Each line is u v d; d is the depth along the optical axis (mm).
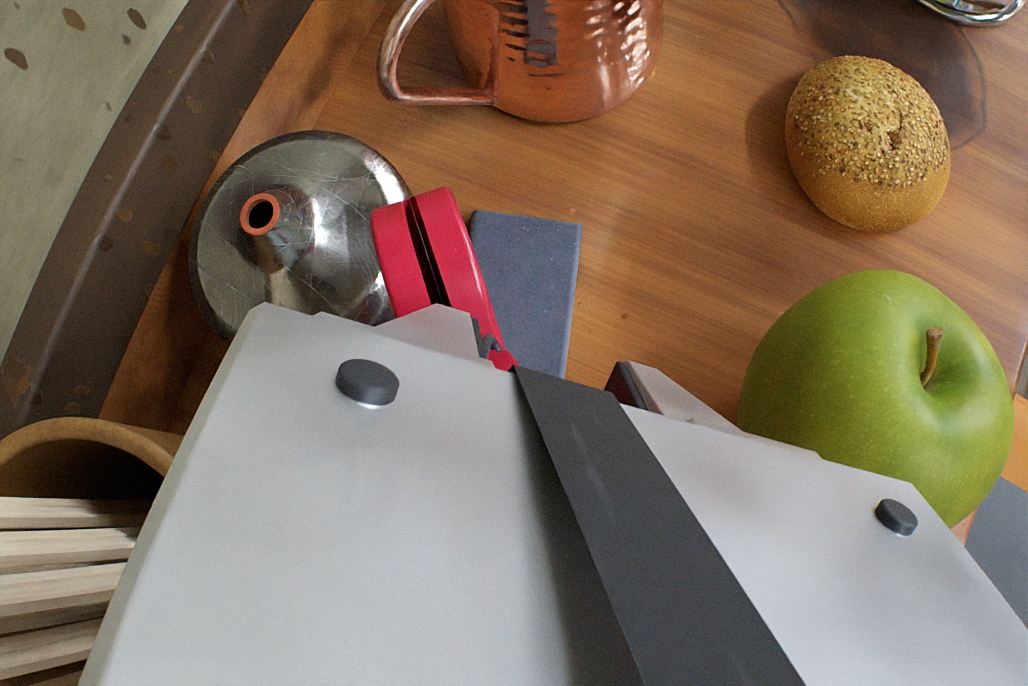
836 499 91
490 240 309
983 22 305
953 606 75
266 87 286
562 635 53
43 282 229
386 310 236
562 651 52
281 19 270
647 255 309
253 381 69
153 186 246
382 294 233
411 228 176
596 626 55
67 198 230
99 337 249
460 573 56
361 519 57
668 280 307
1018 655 69
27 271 224
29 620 150
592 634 54
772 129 312
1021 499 879
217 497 53
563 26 254
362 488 61
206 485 54
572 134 322
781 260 303
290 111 311
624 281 309
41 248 227
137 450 183
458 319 134
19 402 223
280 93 297
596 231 313
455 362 88
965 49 309
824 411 206
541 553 62
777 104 314
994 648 69
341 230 229
